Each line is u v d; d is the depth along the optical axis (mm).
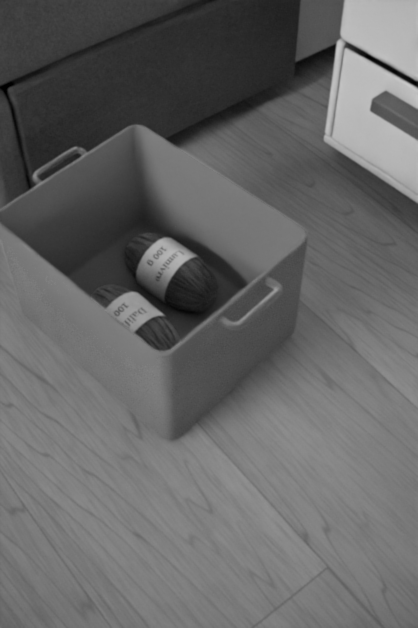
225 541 910
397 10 1020
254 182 1289
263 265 1060
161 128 1268
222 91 1302
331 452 980
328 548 901
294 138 1359
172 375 872
